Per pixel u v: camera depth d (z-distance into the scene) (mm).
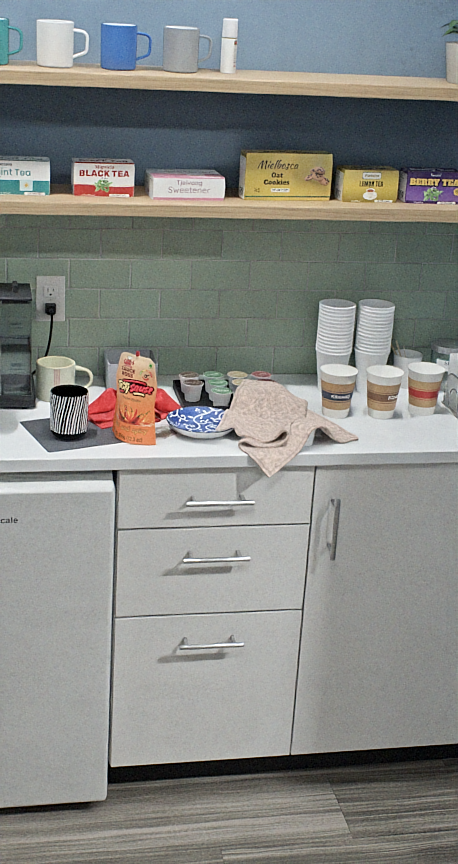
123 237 3062
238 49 2966
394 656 3031
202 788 3085
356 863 2865
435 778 3178
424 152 3141
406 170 3004
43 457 2662
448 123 3126
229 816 2993
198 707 2976
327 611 2950
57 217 3015
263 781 3125
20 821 2932
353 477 2837
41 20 2775
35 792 2906
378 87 2836
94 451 2709
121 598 2834
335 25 2989
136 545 2794
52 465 2665
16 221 3000
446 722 3131
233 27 2845
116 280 3097
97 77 2712
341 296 3224
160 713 2962
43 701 2824
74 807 2990
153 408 2732
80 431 2749
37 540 2682
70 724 2859
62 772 2901
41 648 2776
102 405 2907
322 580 2917
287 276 3178
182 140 3016
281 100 3027
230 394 2977
